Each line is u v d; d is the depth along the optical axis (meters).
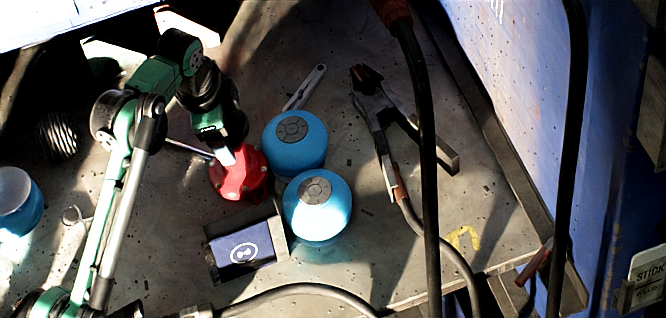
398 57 1.435
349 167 1.325
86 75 1.484
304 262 1.243
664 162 0.890
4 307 1.251
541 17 1.072
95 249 1.007
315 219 1.216
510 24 1.177
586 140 1.047
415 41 0.721
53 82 1.483
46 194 1.355
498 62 1.264
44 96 1.468
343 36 1.473
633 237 1.046
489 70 1.311
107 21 1.550
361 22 1.486
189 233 1.289
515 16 1.152
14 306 1.238
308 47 1.467
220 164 1.283
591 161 1.039
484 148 1.319
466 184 1.287
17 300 1.243
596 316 1.161
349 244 1.251
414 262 1.225
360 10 1.502
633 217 1.020
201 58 1.073
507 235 1.233
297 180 1.250
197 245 1.276
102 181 1.357
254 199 1.280
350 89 1.408
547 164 1.191
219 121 1.134
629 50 0.875
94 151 1.392
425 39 1.451
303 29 1.491
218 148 1.182
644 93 0.877
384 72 1.420
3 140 1.424
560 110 1.097
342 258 1.240
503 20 1.198
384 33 1.467
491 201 1.266
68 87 1.473
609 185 1.009
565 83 1.059
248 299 1.189
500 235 1.234
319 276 1.228
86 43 1.406
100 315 0.983
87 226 1.314
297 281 1.227
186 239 1.284
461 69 1.391
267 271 1.241
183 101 1.126
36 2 1.281
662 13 0.755
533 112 1.187
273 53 1.468
